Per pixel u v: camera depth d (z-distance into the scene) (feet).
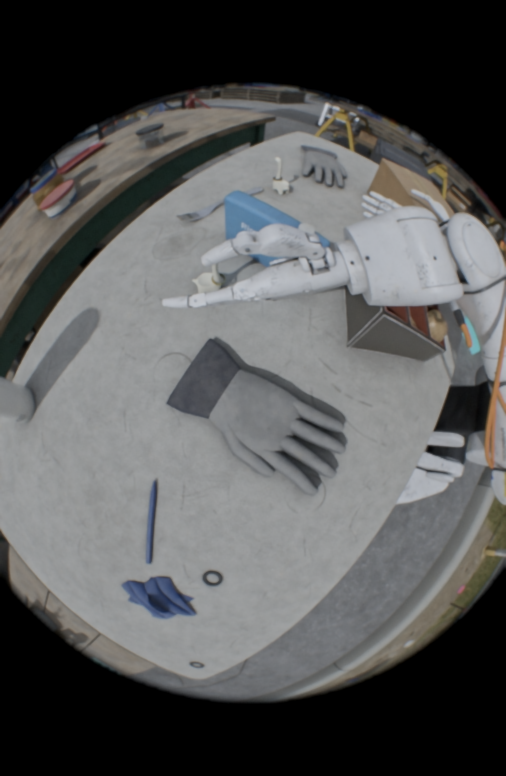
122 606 1.065
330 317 1.401
